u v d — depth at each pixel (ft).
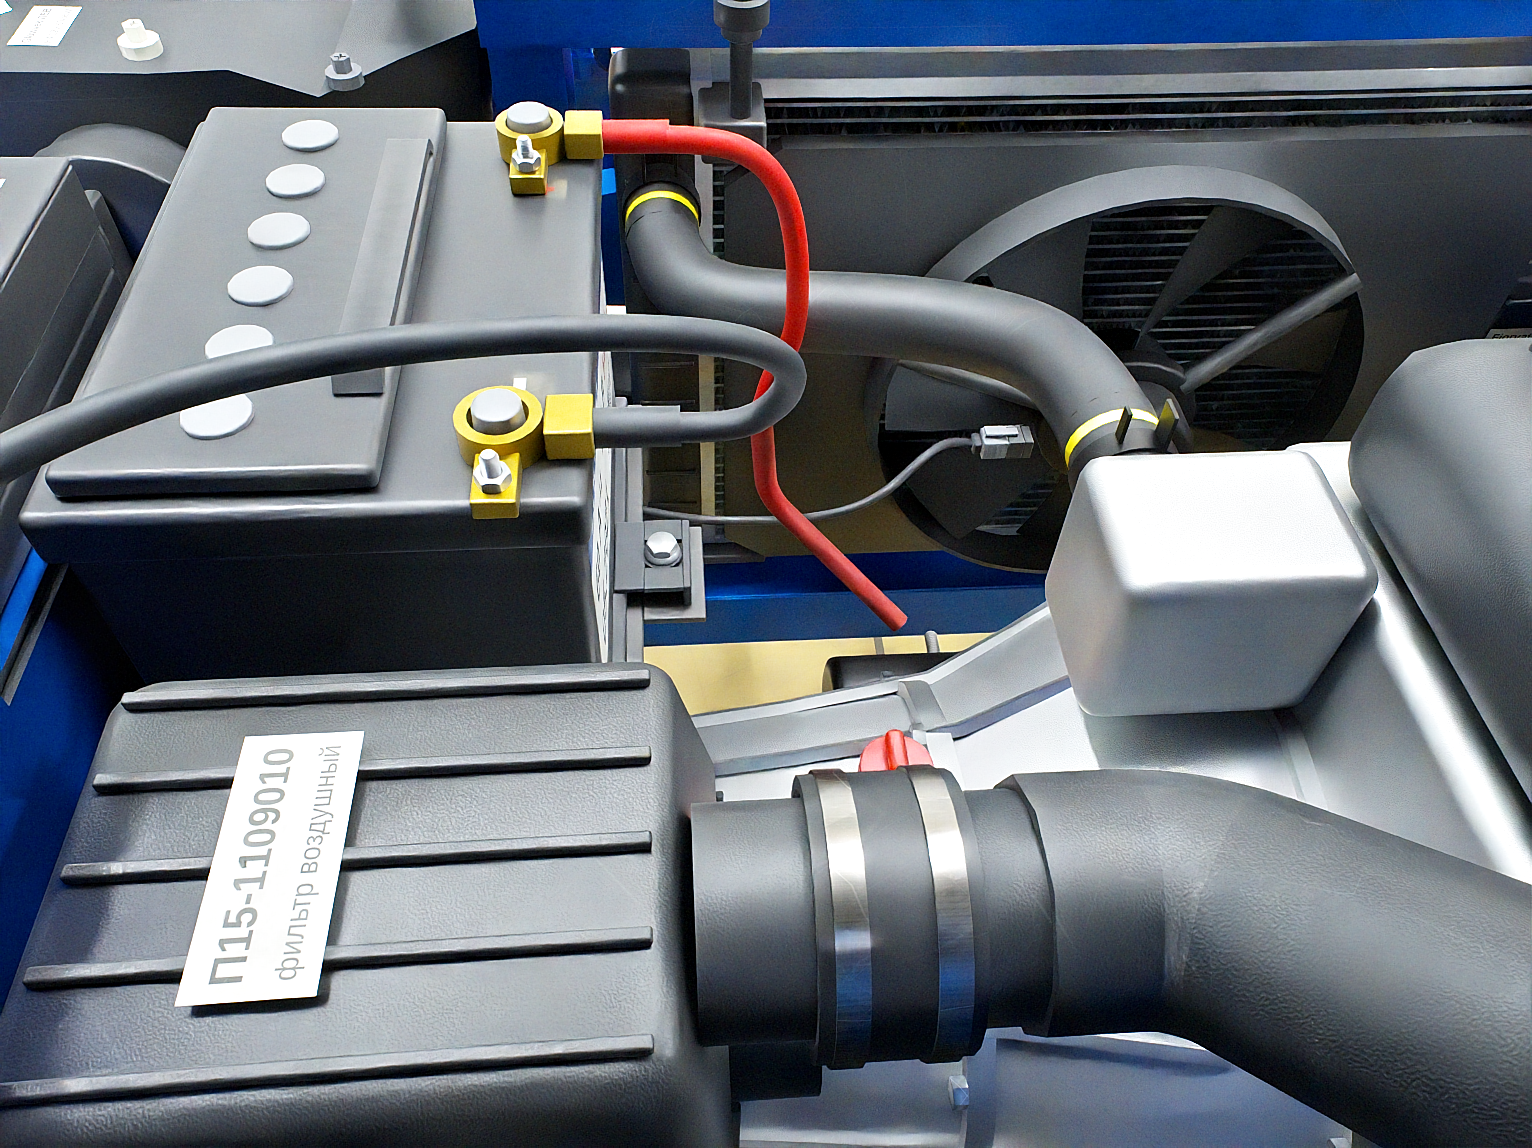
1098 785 0.999
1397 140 2.270
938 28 2.064
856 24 2.047
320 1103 0.840
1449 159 2.306
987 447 2.487
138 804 0.985
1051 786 0.998
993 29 2.073
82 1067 0.850
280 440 1.214
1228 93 2.291
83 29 1.894
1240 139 2.249
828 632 3.247
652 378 2.650
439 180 1.599
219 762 1.013
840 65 2.216
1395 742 1.383
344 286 1.386
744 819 0.967
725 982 0.906
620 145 1.632
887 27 2.056
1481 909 0.817
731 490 2.845
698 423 1.249
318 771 0.993
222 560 1.257
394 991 0.890
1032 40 2.094
